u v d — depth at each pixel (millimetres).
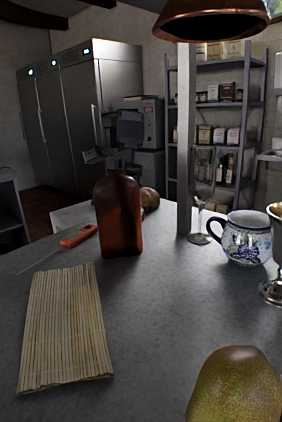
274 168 2048
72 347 324
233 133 2117
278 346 313
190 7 226
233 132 2115
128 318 377
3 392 273
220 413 207
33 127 3880
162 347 328
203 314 377
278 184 2367
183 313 381
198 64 2078
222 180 2348
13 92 3906
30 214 3352
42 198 3952
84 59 2600
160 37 312
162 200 842
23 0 3023
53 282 452
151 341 338
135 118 556
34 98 3584
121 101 2889
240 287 428
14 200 1899
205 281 447
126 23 2947
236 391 204
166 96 2391
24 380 275
